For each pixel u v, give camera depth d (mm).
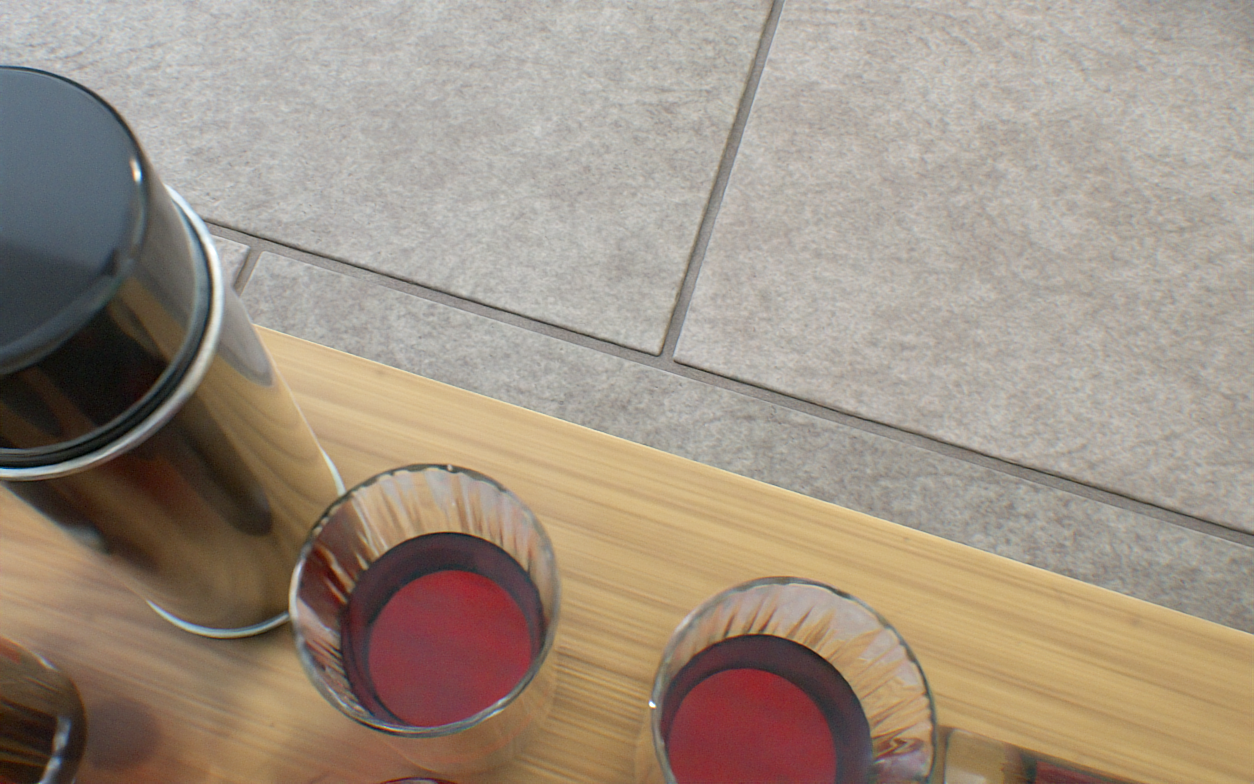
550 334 910
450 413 404
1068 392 879
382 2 1035
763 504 389
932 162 960
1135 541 834
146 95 1001
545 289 922
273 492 308
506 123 983
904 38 1008
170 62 1014
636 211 947
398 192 959
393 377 409
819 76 995
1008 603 375
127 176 214
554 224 944
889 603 375
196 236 251
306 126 985
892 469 859
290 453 314
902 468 859
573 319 911
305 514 339
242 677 370
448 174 964
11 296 205
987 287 914
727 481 392
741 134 978
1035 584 377
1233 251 923
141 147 219
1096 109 976
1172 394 877
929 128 972
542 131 979
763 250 931
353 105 993
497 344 904
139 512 265
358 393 407
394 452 398
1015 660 368
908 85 989
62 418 221
